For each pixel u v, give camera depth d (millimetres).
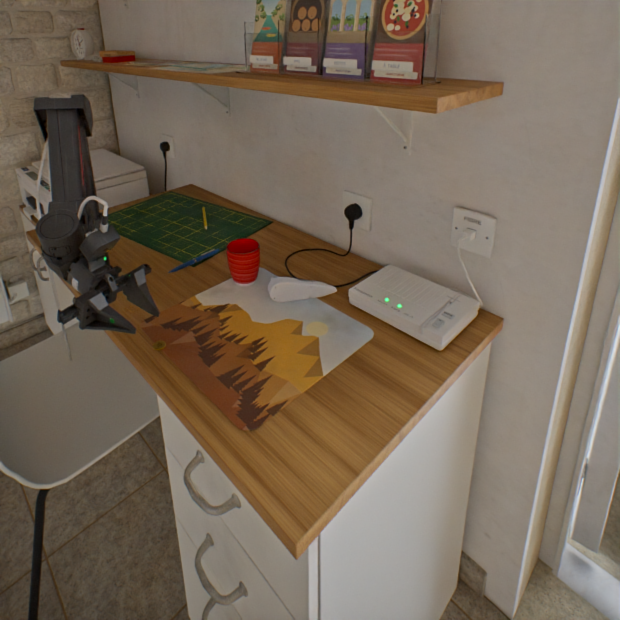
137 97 1778
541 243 754
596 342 885
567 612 1010
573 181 695
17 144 1772
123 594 1059
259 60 970
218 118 1394
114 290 685
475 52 760
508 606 995
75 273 687
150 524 1202
